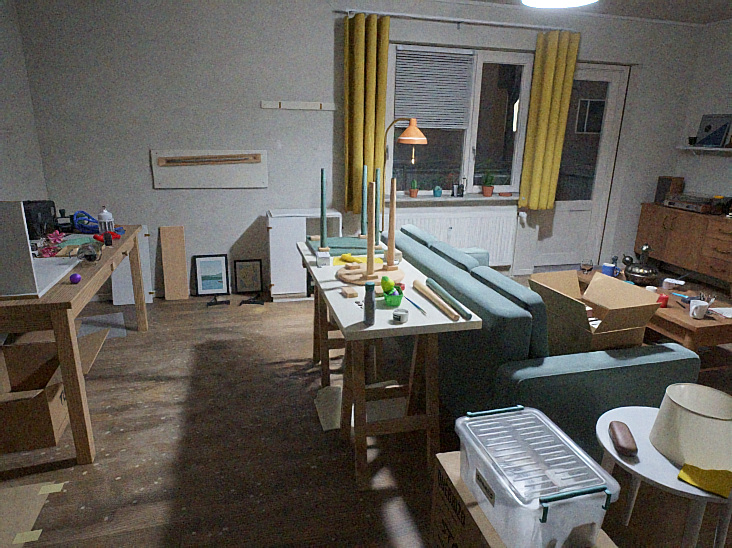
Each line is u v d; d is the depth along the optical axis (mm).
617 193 5168
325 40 3942
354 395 1953
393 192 2224
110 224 3012
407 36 4100
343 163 4265
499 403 1811
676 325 2802
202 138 3911
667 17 4564
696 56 4884
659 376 1873
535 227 4962
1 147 3039
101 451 2191
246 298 4183
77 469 2073
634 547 1743
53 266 2263
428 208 4595
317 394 2606
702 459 1381
